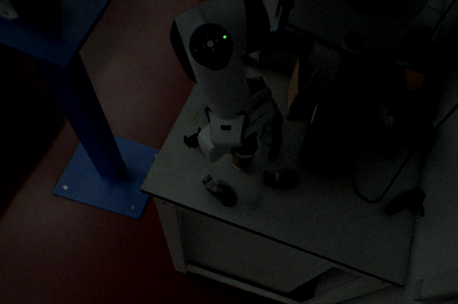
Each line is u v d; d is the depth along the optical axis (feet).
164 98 6.240
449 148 3.021
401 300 2.914
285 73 3.281
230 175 2.791
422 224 3.020
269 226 2.739
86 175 5.354
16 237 4.841
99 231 5.177
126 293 5.001
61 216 5.097
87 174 5.364
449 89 3.431
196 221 3.381
